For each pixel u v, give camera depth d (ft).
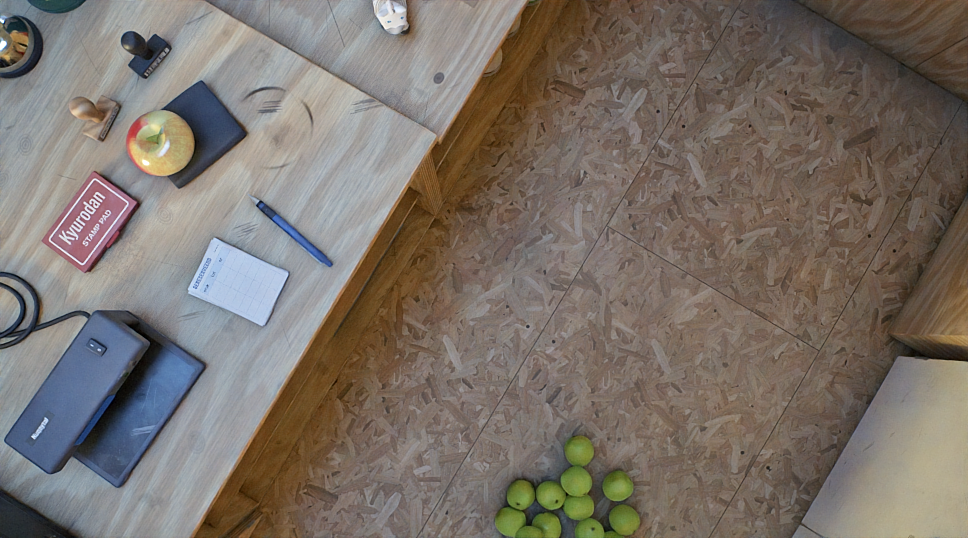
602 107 6.308
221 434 3.277
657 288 6.251
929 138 6.294
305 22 3.476
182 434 3.277
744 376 6.224
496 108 5.984
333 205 3.313
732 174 6.285
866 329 6.236
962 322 5.335
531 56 5.999
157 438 3.277
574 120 6.304
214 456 3.273
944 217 6.269
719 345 6.233
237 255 3.277
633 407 6.216
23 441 2.967
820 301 6.245
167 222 3.311
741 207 6.275
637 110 6.306
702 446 6.203
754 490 6.189
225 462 3.272
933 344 5.796
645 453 6.202
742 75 6.316
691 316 6.242
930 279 6.067
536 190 6.283
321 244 3.307
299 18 3.477
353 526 6.184
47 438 2.967
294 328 3.293
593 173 6.287
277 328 3.293
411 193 5.096
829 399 6.215
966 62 5.834
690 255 6.261
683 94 6.311
